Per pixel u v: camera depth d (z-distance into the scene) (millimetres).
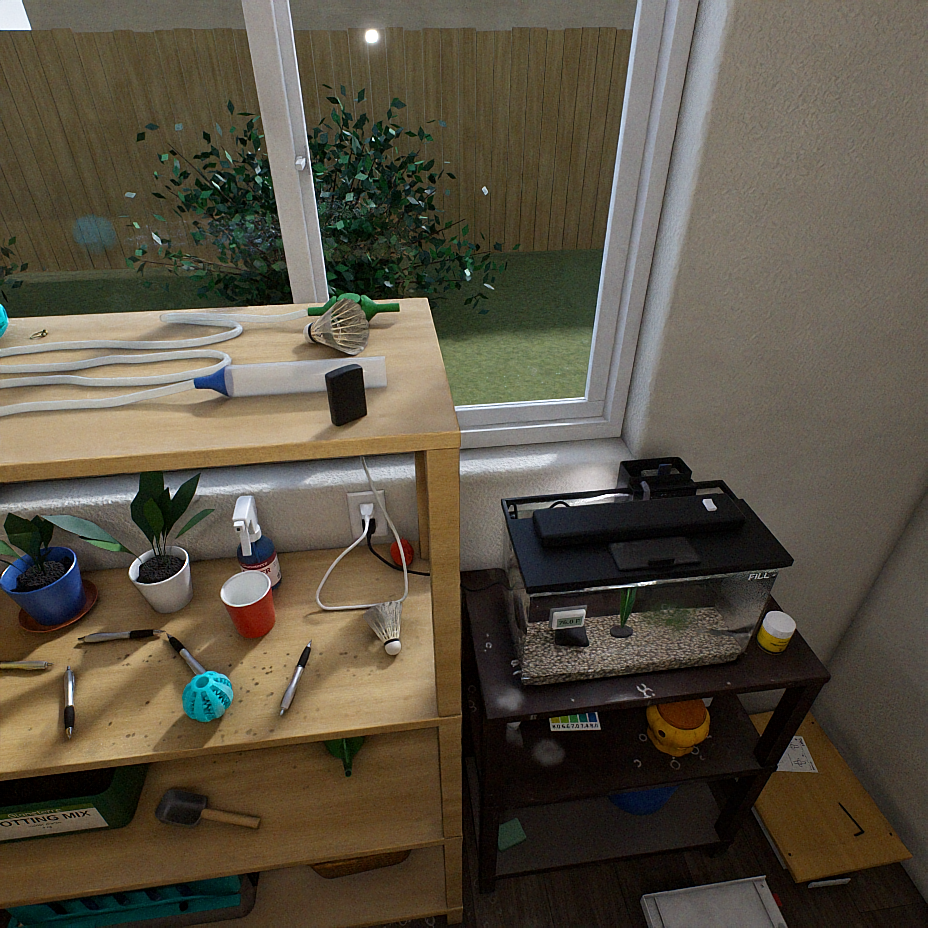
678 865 1475
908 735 1422
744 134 842
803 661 1077
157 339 786
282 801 1171
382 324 824
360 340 762
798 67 802
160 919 1254
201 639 1001
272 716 885
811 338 1051
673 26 835
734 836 1423
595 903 1410
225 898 1226
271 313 861
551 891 1431
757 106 823
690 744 1198
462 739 1641
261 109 835
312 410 630
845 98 832
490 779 1112
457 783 1005
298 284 980
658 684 1040
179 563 1040
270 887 1354
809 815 1470
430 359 731
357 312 754
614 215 1009
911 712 1408
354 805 1164
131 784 1145
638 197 990
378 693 916
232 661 965
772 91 815
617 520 951
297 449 581
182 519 1100
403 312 861
